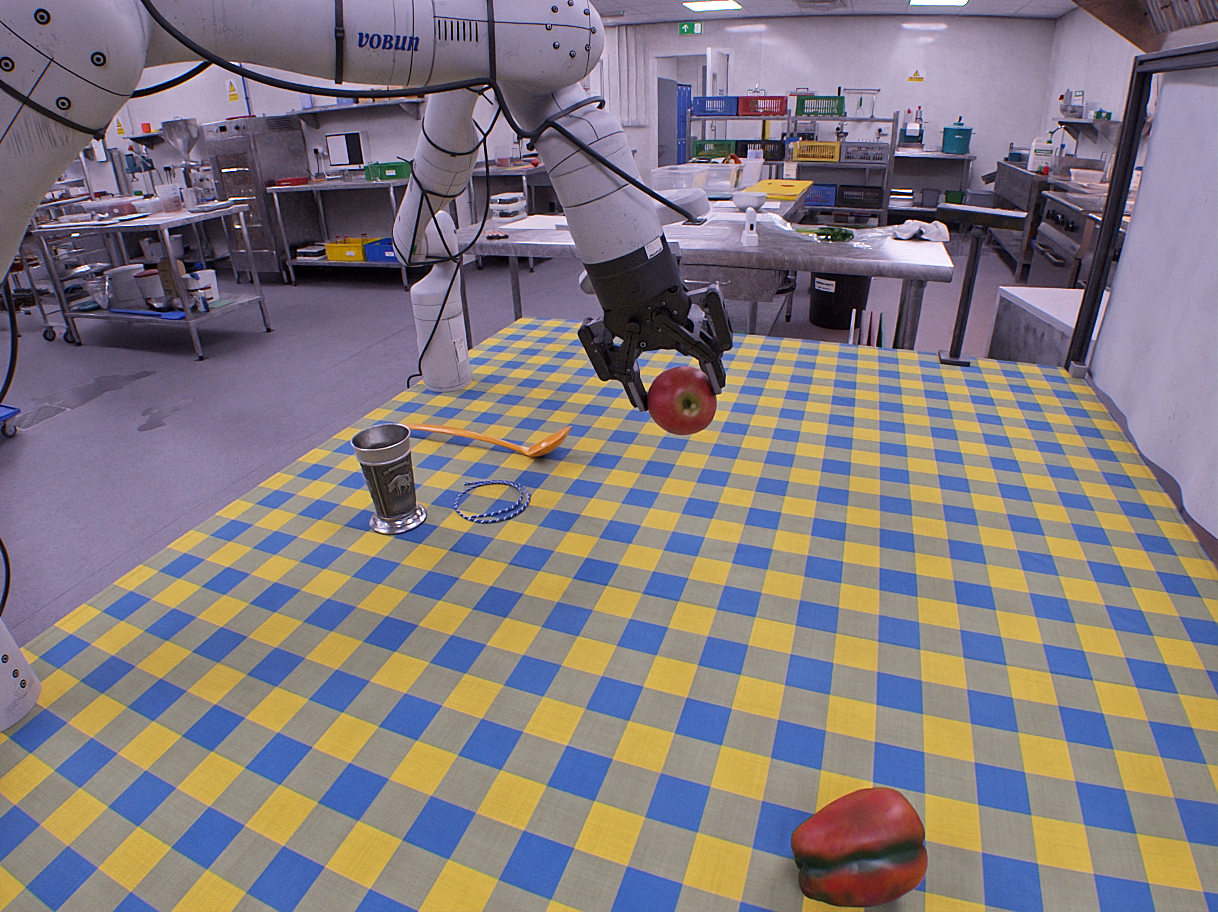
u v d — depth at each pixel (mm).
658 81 9643
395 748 539
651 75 8329
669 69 10534
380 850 456
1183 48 806
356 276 6049
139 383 3722
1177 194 916
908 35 7075
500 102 433
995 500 847
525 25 416
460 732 554
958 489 876
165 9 355
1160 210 968
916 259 1837
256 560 782
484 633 664
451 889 430
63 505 2468
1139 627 618
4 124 301
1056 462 931
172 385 3660
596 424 1096
